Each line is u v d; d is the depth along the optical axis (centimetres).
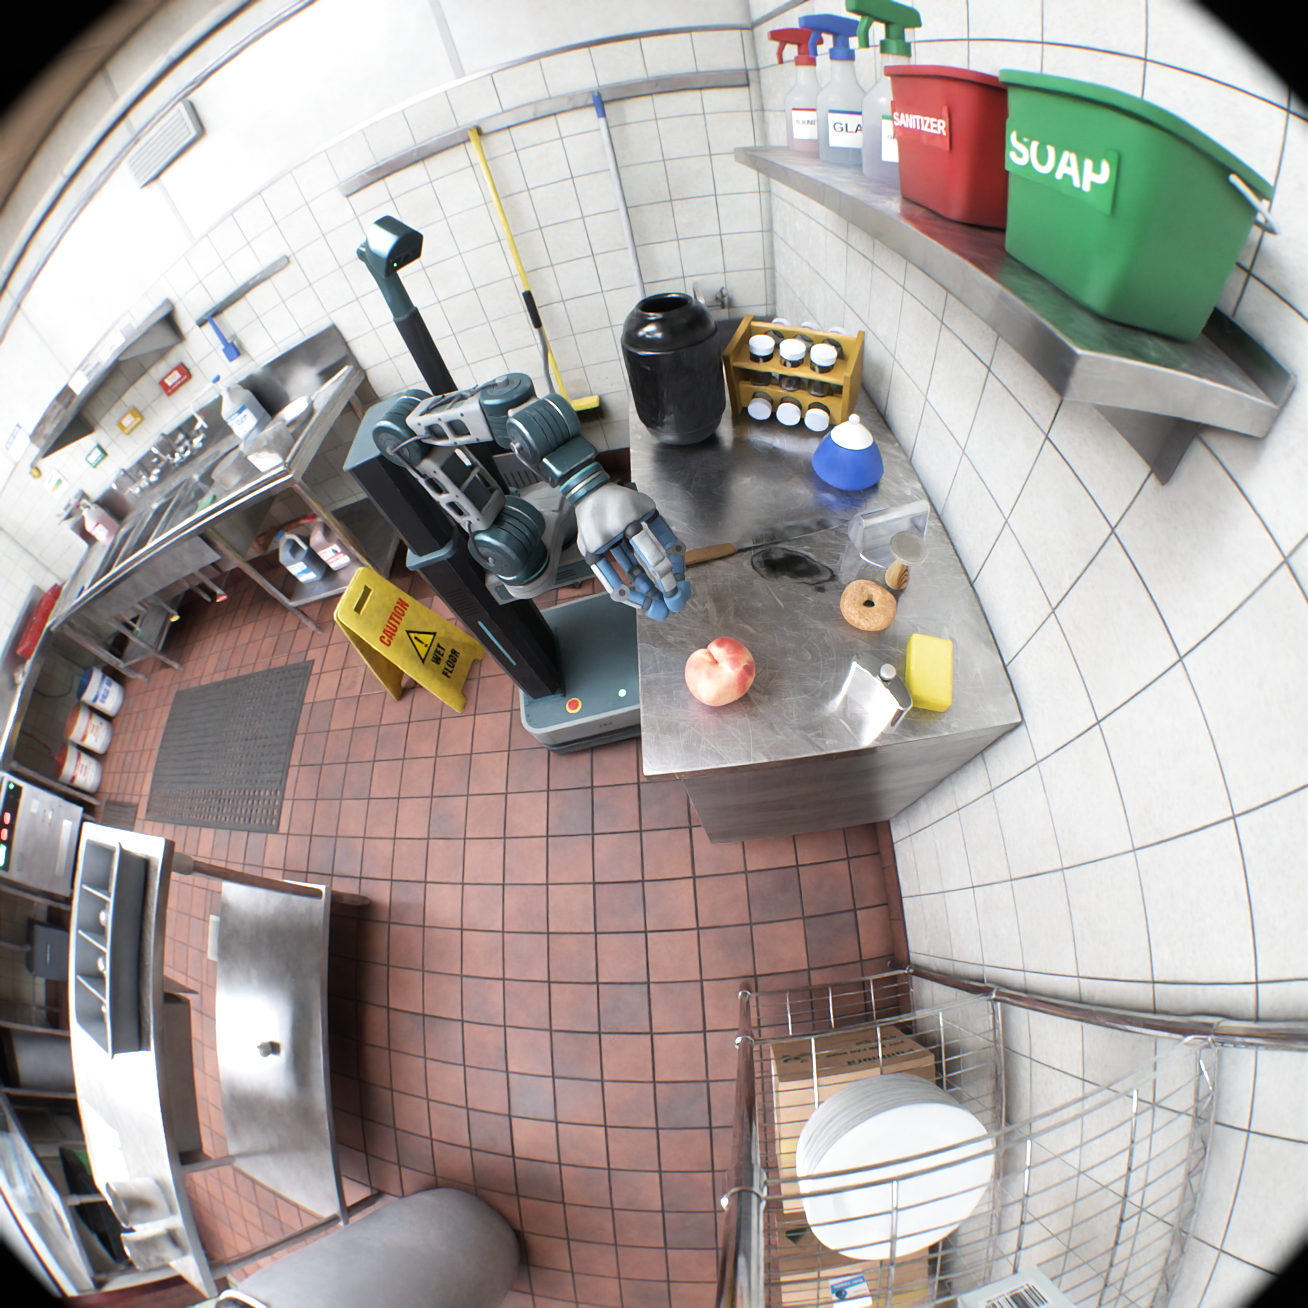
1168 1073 21.4
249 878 102.6
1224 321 13.5
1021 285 18.7
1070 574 45.2
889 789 89.3
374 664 166.2
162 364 123.7
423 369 78.7
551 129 92.5
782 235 120.0
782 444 91.4
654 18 58.6
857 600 69.4
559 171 106.7
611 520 54.4
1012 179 16.2
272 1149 86.4
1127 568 35.2
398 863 158.6
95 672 221.7
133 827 189.0
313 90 56.1
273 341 138.1
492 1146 108.3
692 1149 103.0
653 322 69.9
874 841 137.4
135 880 68.1
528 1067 121.1
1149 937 31.1
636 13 56.7
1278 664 17.6
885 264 67.5
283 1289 28.0
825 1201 39.1
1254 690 20.3
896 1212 19.0
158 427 150.1
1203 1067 16.4
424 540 87.4
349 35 42.5
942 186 23.5
